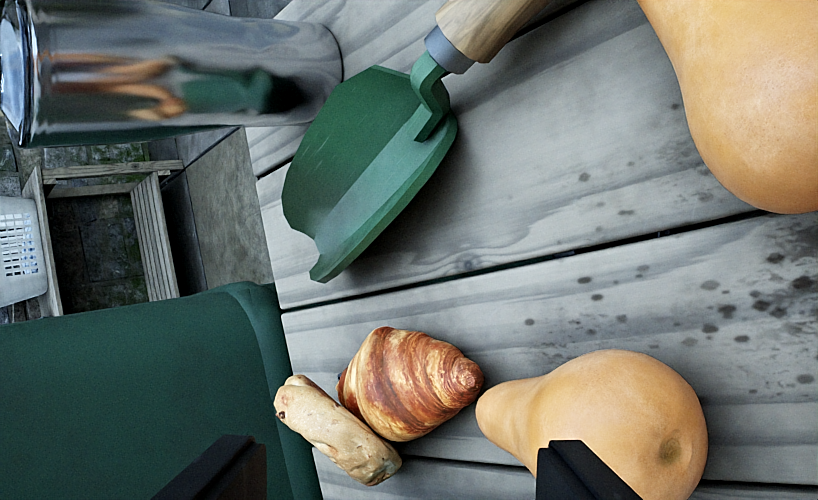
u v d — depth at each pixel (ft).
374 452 1.133
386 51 1.194
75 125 0.998
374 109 1.151
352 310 1.381
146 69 1.021
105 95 0.993
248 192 7.701
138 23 1.018
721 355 0.779
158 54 1.031
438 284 1.171
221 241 8.432
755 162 0.528
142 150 10.208
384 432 1.139
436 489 1.241
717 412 0.790
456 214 1.112
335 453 1.125
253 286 2.158
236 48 1.141
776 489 0.742
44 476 1.558
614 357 0.748
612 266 0.890
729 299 0.764
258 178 7.498
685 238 0.801
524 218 1.001
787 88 0.483
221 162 8.169
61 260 9.144
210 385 1.896
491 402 0.948
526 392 0.852
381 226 1.077
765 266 0.725
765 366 0.736
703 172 0.772
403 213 1.217
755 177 0.539
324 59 1.264
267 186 1.595
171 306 1.986
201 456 0.314
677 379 0.732
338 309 1.421
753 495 0.760
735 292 0.757
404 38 1.152
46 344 1.676
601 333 0.916
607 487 0.273
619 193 0.868
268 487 1.945
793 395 0.712
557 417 0.728
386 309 1.291
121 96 1.011
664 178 0.814
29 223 8.124
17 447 1.532
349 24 1.268
